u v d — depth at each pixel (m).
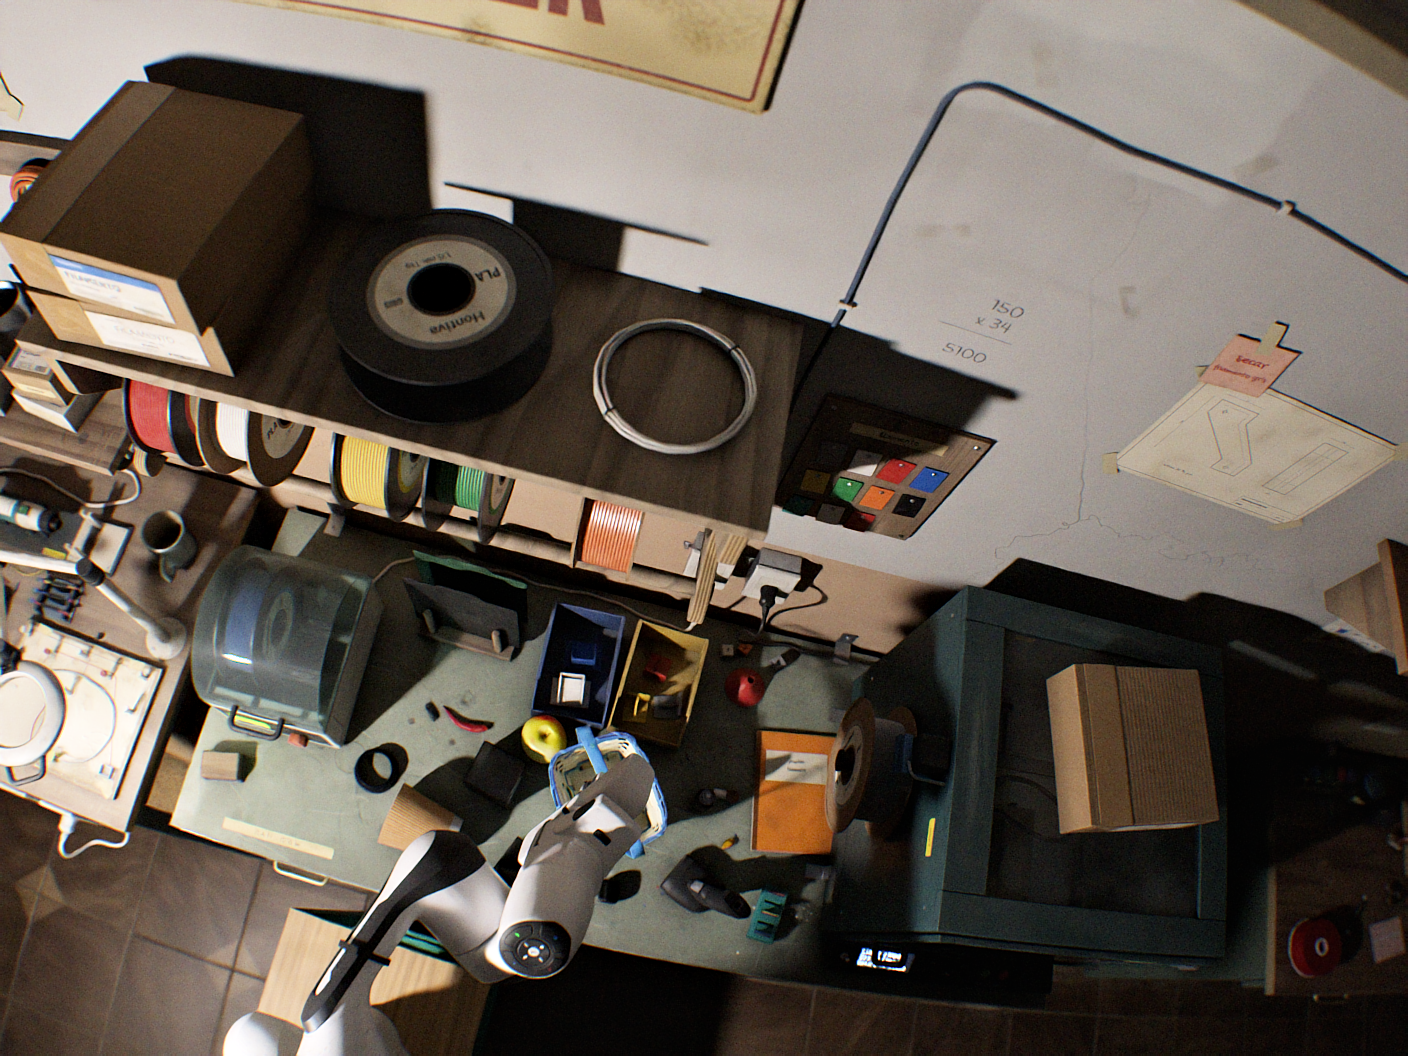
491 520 0.956
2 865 1.721
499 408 0.751
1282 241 0.648
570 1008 1.928
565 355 0.793
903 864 1.100
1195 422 0.878
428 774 1.358
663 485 0.755
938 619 1.229
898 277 0.790
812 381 0.953
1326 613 1.202
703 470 0.769
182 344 0.672
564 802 1.313
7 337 0.960
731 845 1.405
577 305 0.822
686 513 0.748
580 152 0.720
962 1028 2.079
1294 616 1.229
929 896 0.990
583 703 1.462
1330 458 0.877
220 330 0.662
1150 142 0.602
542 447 0.746
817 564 1.351
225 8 0.609
